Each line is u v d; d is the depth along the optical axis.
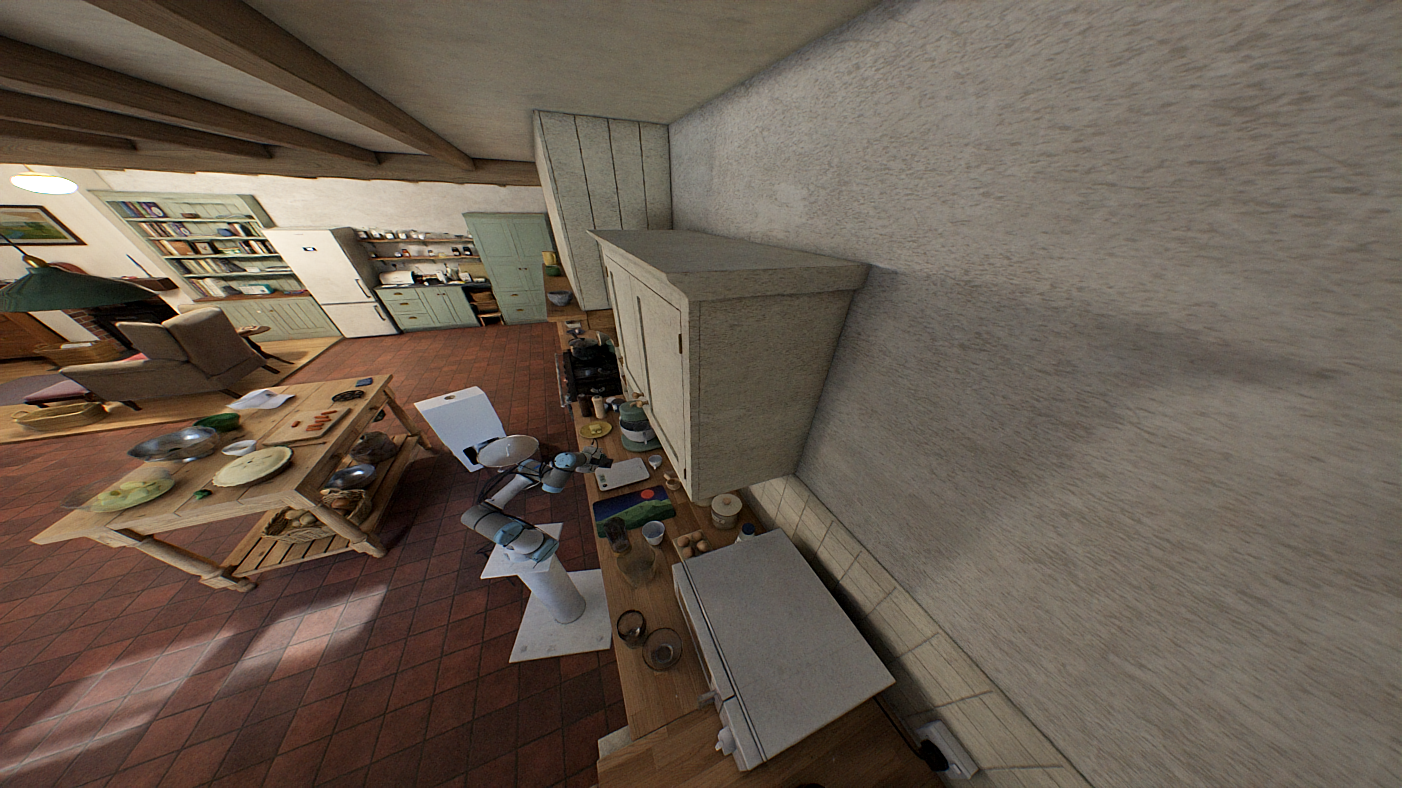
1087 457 0.399
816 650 0.789
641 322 0.944
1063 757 0.510
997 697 0.582
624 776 0.754
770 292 0.557
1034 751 0.545
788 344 0.676
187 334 3.089
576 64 0.725
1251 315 0.281
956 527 0.581
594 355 2.801
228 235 4.226
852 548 0.855
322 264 4.359
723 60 0.685
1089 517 0.412
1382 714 0.273
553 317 1.469
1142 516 0.370
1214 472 0.318
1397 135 0.218
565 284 2.048
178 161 1.943
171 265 4.152
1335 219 0.242
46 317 3.953
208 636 1.609
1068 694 0.485
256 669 1.502
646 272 0.701
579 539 2.124
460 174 2.408
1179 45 0.279
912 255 0.530
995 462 0.496
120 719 1.349
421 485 2.490
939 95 0.443
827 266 0.567
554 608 1.545
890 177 0.531
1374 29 0.217
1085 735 0.478
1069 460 0.416
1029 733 0.545
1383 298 0.234
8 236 3.515
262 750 1.284
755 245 0.849
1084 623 0.445
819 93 0.611
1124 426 0.365
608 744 0.821
